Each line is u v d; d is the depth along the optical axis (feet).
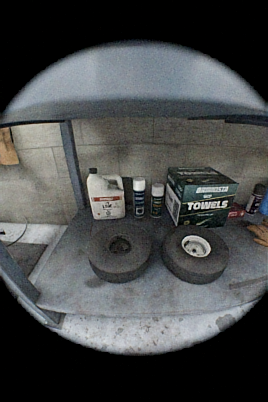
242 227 2.370
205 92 0.406
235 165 2.825
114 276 1.449
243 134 2.511
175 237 1.838
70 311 1.280
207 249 1.723
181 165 2.833
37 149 2.633
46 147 2.622
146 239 1.816
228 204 2.174
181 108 0.808
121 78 0.390
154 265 1.771
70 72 0.373
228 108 0.634
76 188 2.710
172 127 2.484
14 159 2.589
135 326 1.674
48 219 3.492
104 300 1.380
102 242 1.786
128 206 3.037
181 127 2.483
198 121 2.426
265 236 1.977
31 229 3.381
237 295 1.350
